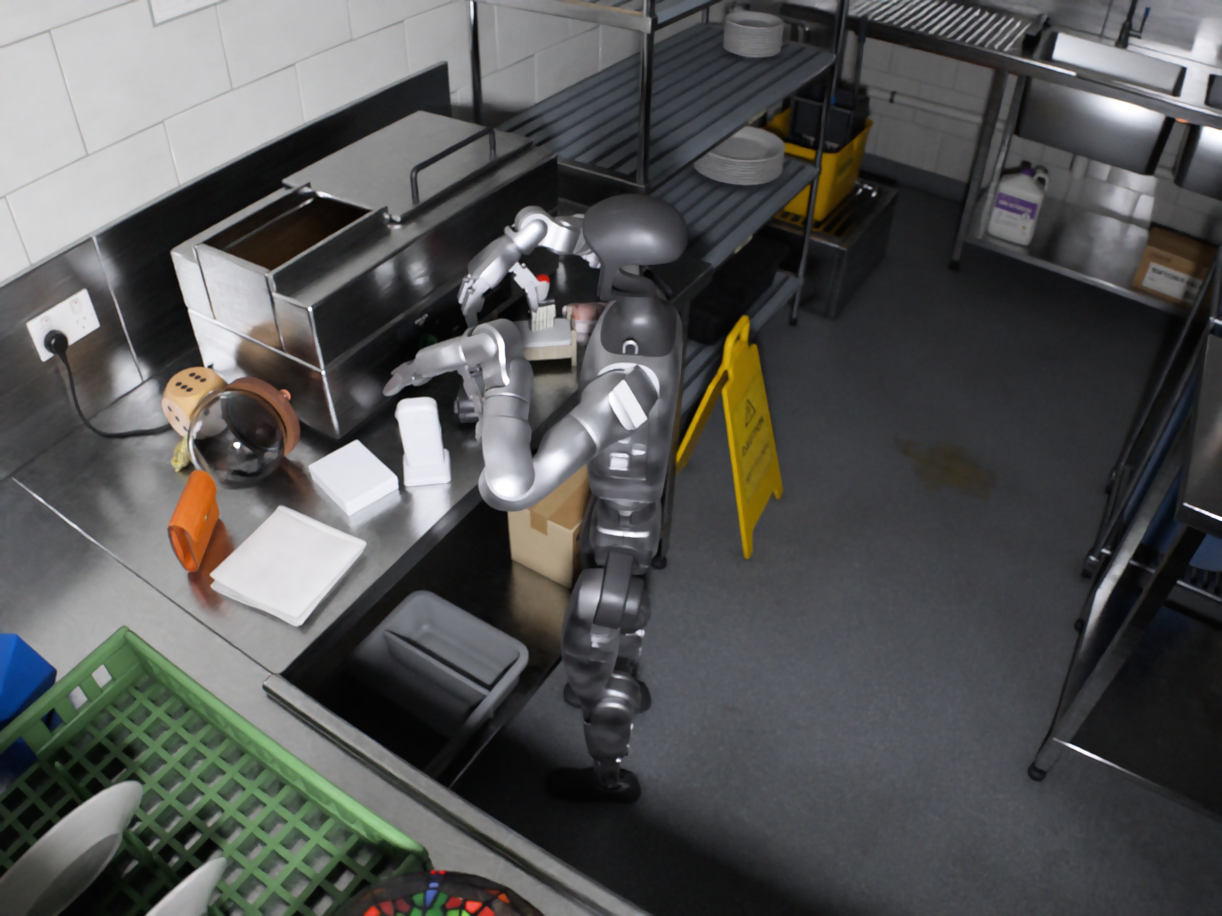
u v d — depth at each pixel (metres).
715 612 2.379
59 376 1.425
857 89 3.049
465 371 1.236
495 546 2.303
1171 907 1.782
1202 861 1.854
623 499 1.469
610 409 1.203
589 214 1.205
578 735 2.110
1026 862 1.872
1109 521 2.468
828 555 2.527
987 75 3.730
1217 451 1.501
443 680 1.953
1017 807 1.970
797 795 2.003
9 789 0.989
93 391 1.497
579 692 1.705
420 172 1.563
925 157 4.112
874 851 1.902
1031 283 3.623
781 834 1.934
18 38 1.164
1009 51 3.102
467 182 1.562
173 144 1.467
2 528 1.318
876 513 2.647
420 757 1.866
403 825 1.006
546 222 1.423
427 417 1.324
